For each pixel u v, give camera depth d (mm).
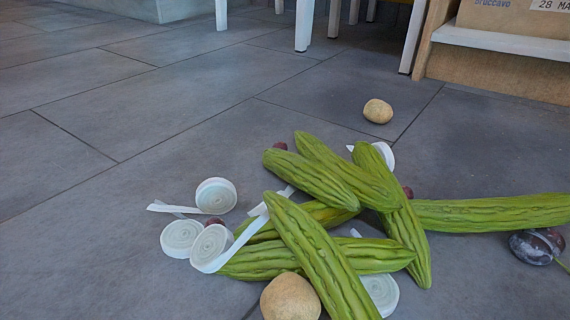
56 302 295
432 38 694
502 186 436
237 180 444
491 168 470
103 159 483
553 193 329
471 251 346
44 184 434
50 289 306
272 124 576
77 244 351
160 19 1218
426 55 721
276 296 261
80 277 317
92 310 289
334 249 261
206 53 920
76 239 356
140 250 344
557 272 325
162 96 673
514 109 631
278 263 289
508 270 326
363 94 687
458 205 344
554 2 614
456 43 672
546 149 513
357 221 381
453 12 793
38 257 336
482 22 693
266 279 302
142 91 694
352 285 246
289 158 392
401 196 344
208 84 729
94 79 750
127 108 626
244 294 303
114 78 756
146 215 387
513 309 292
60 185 433
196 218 384
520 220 325
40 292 303
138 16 1280
